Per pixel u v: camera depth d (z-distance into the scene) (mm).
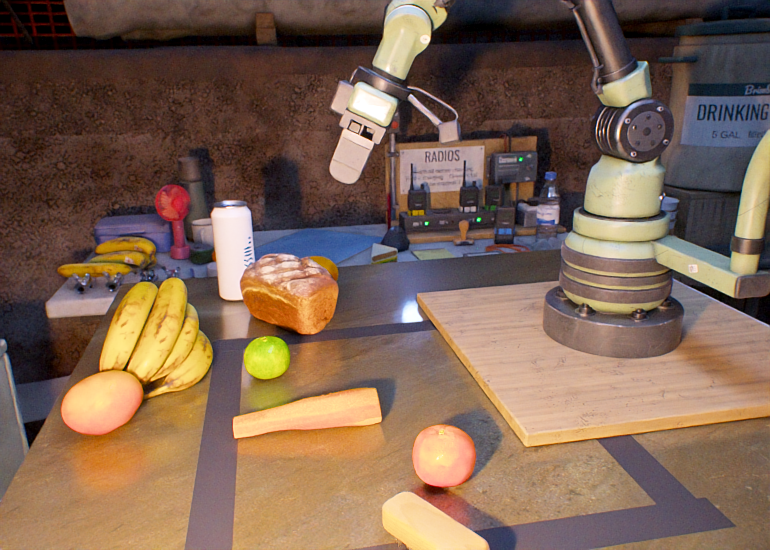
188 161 2004
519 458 652
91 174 2655
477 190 2086
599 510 576
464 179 2081
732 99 1804
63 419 692
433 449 590
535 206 2115
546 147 2929
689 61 1821
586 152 2945
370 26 3045
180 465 655
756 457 647
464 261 1299
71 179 2640
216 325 1005
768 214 1942
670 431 694
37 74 2524
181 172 2018
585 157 2947
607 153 835
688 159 1907
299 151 2725
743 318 938
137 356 749
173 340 770
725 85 1802
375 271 1250
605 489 603
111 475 642
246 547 542
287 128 2705
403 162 2196
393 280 1195
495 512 575
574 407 710
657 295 821
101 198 2678
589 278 830
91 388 680
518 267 1252
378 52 749
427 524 511
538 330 913
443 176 2235
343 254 1905
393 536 549
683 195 1913
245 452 673
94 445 694
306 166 2743
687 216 1901
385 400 767
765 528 551
